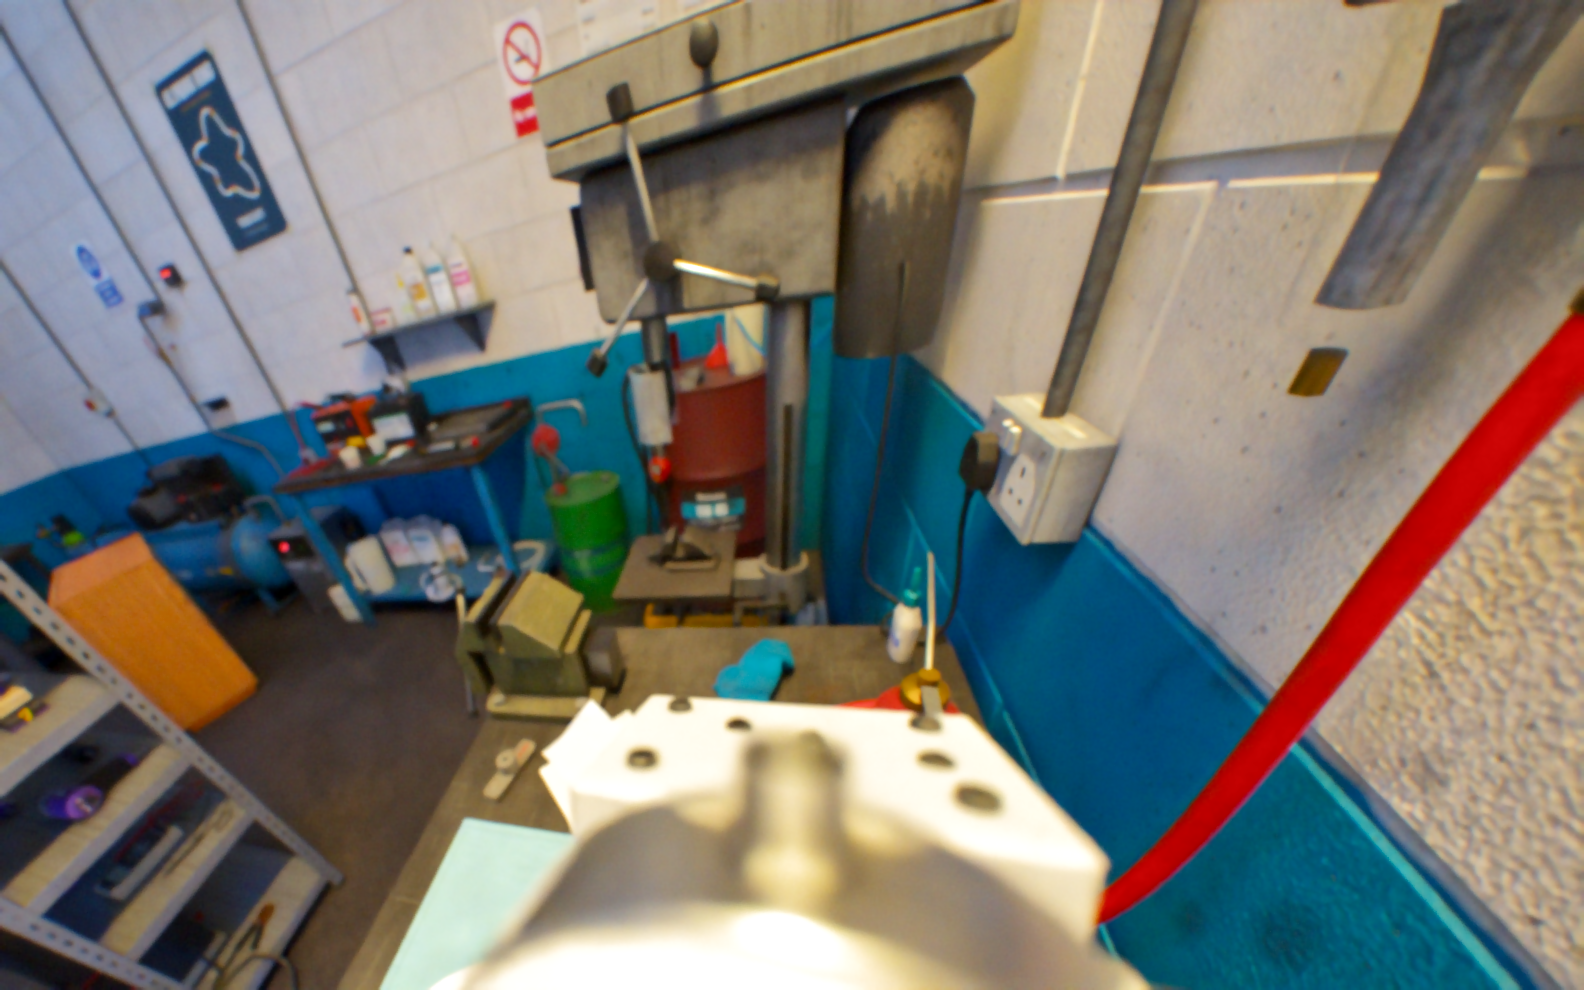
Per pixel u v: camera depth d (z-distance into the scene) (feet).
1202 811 0.727
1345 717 0.684
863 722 0.312
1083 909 0.175
